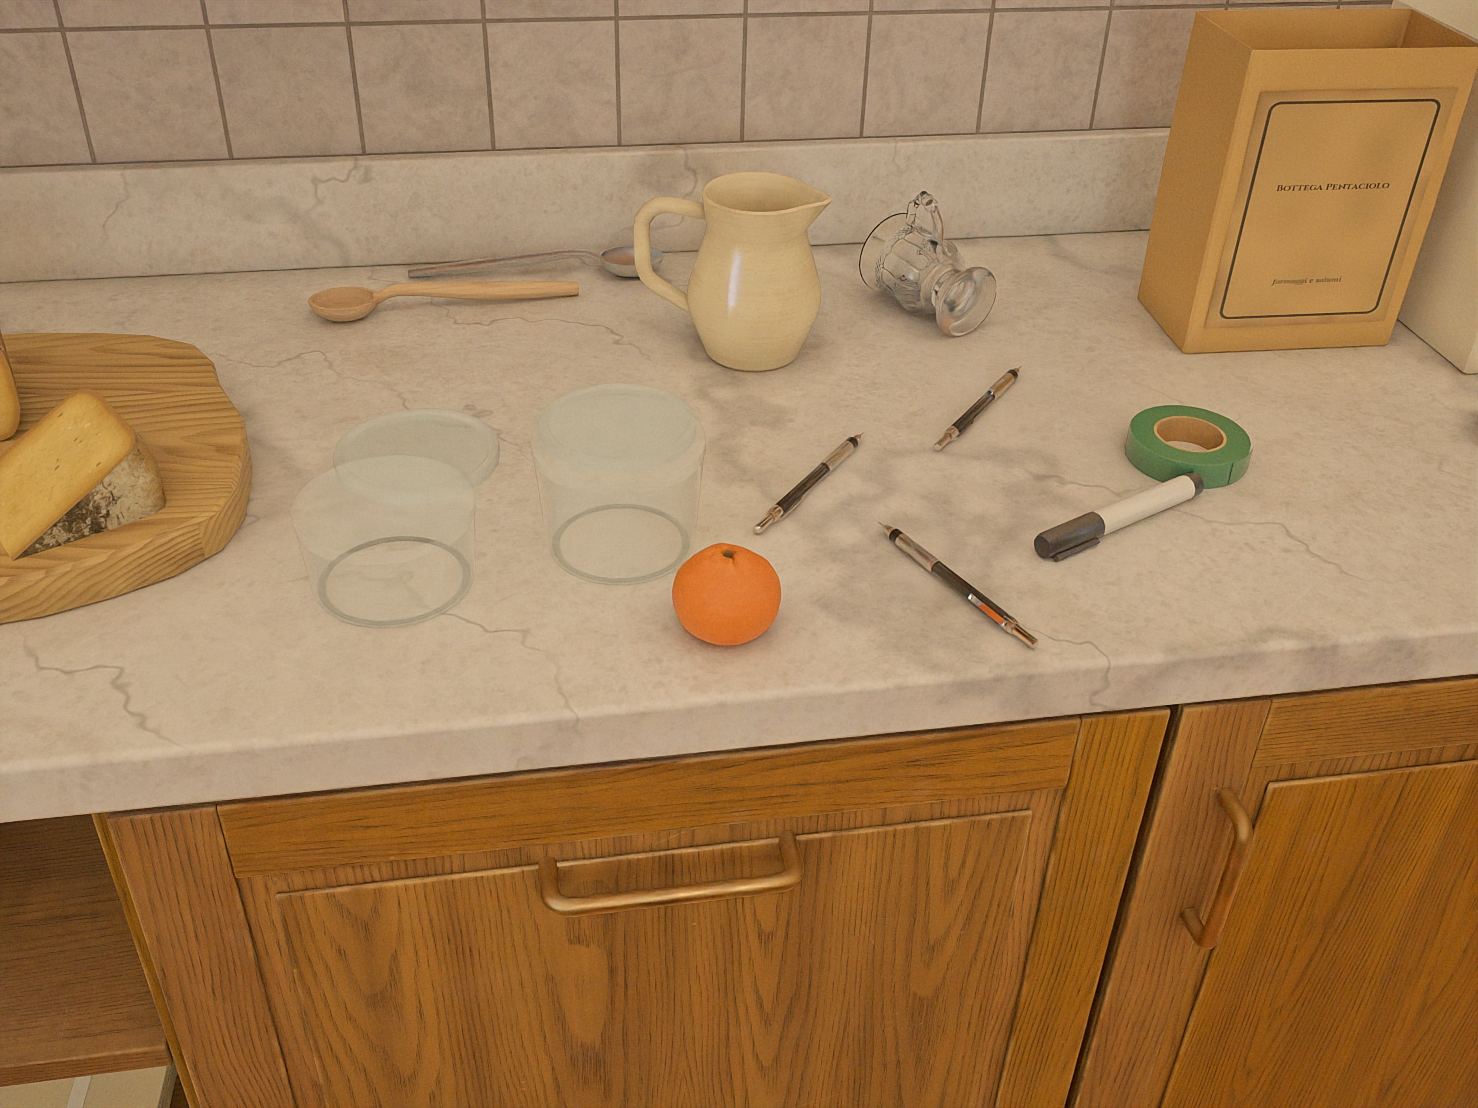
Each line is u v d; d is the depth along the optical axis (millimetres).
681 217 1209
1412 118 1005
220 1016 837
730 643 781
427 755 743
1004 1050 1005
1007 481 940
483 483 921
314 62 1099
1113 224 1284
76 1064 879
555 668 773
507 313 1123
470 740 743
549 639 793
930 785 827
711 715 762
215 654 775
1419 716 866
